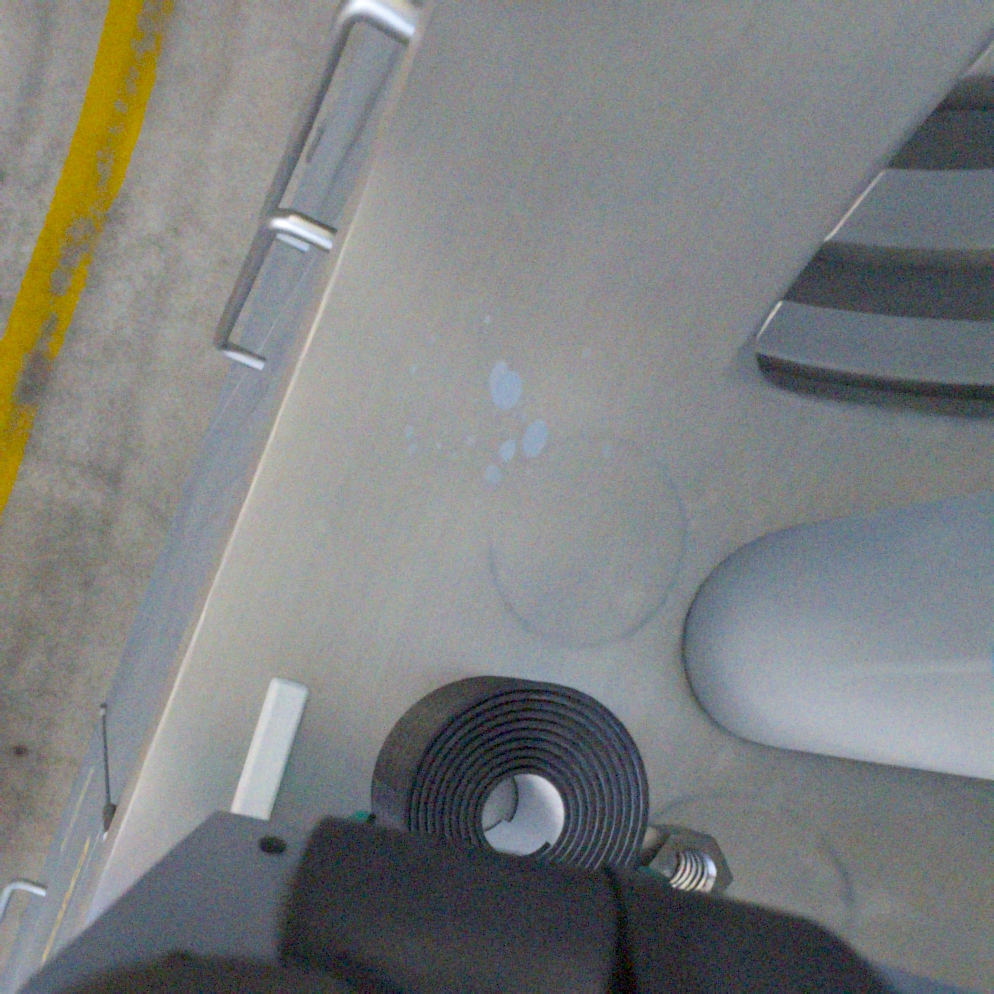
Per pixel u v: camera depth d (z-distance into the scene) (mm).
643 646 287
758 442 283
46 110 1081
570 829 260
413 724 267
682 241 273
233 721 275
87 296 1110
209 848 159
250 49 1099
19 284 1100
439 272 266
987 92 281
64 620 1154
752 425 282
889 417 286
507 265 268
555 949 101
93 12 1077
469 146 263
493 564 278
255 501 268
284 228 374
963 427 288
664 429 279
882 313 313
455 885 111
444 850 118
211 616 270
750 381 281
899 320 283
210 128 1103
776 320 279
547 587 281
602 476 279
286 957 112
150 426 1137
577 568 282
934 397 318
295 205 872
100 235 1103
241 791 271
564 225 268
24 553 1138
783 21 269
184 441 1144
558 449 276
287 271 655
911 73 274
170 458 1145
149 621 753
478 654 281
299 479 269
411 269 265
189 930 125
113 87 1086
